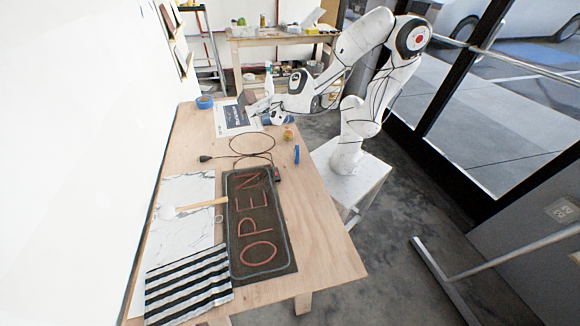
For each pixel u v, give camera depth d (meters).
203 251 0.682
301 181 0.922
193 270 0.640
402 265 1.372
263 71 3.803
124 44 0.831
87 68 0.599
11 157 0.371
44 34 0.476
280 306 1.200
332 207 0.825
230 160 1.014
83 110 0.559
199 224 0.761
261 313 1.174
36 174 0.410
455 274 1.336
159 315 0.562
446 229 1.564
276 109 0.812
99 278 0.526
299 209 0.816
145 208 0.798
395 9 1.996
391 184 1.879
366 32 0.658
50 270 0.409
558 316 1.096
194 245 0.704
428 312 1.188
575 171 0.963
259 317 1.161
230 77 3.585
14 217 0.362
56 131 0.469
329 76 0.827
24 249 0.370
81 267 0.479
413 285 1.287
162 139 1.068
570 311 1.049
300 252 0.695
